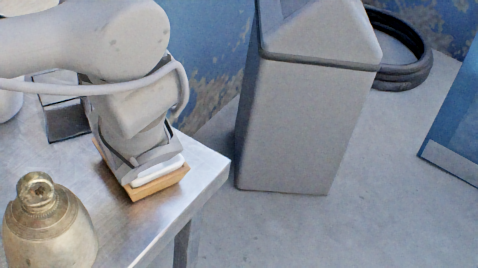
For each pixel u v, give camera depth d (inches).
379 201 75.41
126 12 12.84
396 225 72.41
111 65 13.47
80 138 29.80
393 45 109.99
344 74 58.39
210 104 80.40
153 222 26.24
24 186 19.88
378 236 70.48
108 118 15.83
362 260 67.10
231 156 77.86
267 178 71.02
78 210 22.14
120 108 15.28
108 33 12.77
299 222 70.43
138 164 21.24
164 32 14.23
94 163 28.55
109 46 13.02
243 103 70.66
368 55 56.50
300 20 53.31
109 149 20.37
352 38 54.86
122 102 15.29
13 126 29.67
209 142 79.37
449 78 103.90
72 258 21.86
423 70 97.32
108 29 12.72
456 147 78.05
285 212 71.38
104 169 28.34
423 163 83.06
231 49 77.46
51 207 21.03
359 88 59.90
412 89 98.51
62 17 12.52
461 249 70.64
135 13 13.02
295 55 56.27
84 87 12.69
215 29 69.48
